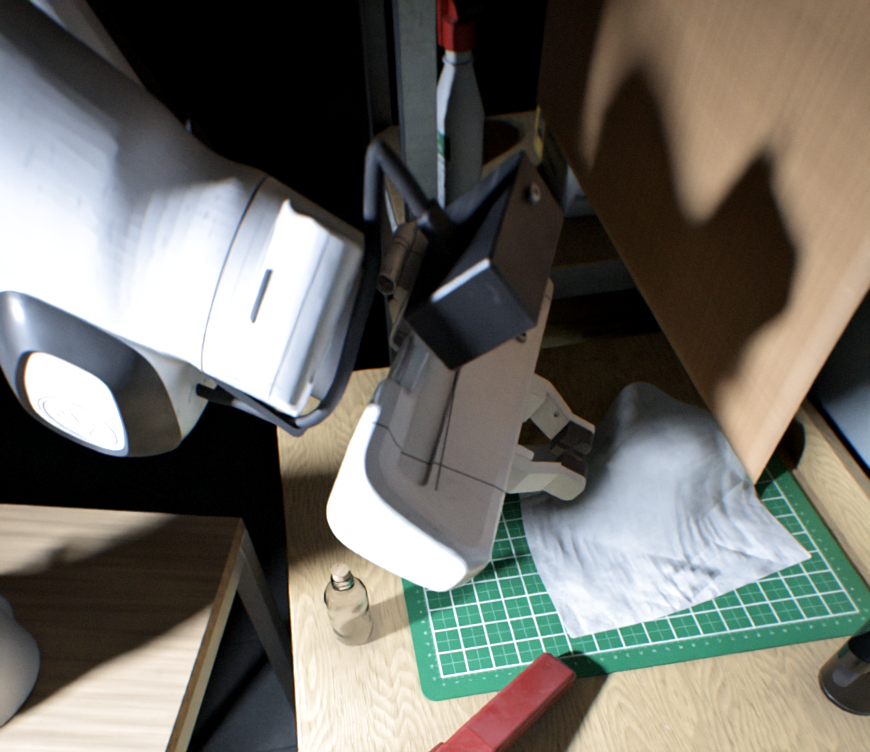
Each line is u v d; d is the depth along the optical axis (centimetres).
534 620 65.5
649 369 87.0
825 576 68.2
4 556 69.6
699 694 61.3
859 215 26.1
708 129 34.7
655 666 62.9
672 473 68.5
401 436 29.9
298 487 76.1
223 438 208.4
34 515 72.7
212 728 154.5
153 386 32.6
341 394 30.8
